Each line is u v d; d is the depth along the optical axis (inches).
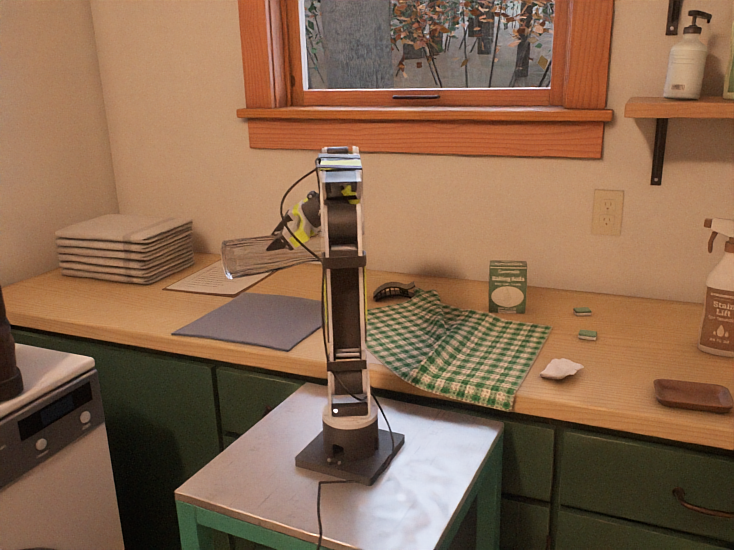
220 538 66.38
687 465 45.88
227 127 80.98
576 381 50.39
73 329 65.28
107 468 52.63
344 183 44.82
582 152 65.26
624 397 47.87
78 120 83.64
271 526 39.25
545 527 51.60
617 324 60.74
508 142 67.75
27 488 45.81
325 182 40.88
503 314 63.79
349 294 44.54
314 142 76.25
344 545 37.16
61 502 48.68
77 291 73.60
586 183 66.58
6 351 43.31
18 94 75.59
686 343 56.42
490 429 48.12
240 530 40.62
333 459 43.45
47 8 78.01
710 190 62.44
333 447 43.91
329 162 46.29
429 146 71.10
